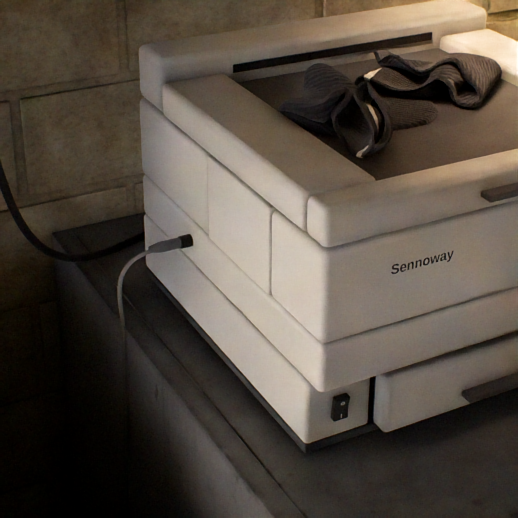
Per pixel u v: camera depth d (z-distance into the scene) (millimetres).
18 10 1180
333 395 926
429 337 926
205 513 1018
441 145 964
